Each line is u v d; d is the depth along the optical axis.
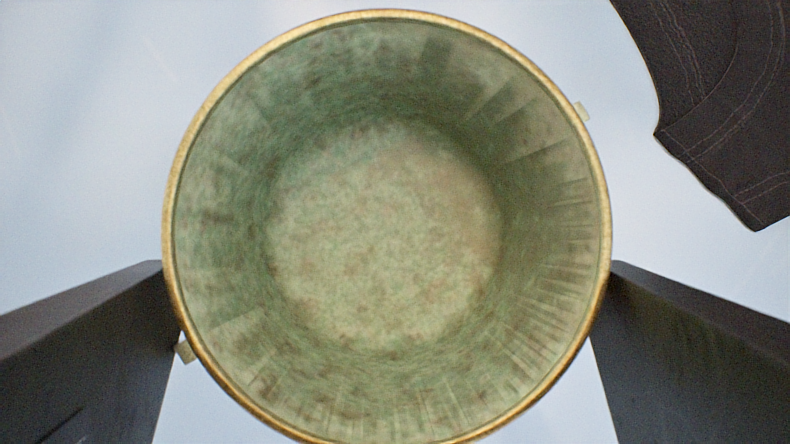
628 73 0.273
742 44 0.268
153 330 0.092
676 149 0.265
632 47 0.274
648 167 0.269
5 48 0.285
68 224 0.276
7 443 0.056
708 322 0.069
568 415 0.261
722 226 0.266
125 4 0.284
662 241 0.266
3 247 0.277
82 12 0.285
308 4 0.281
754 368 0.061
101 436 0.075
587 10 0.276
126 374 0.082
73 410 0.068
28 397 0.059
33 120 0.281
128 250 0.274
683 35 0.271
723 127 0.265
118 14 0.284
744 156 0.263
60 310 0.072
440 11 0.279
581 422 0.261
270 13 0.282
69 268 0.275
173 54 0.282
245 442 0.265
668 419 0.078
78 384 0.069
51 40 0.284
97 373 0.074
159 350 0.095
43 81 0.283
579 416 0.261
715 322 0.069
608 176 0.270
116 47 0.283
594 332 0.105
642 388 0.086
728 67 0.269
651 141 0.270
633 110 0.272
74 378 0.068
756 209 0.261
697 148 0.264
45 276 0.275
